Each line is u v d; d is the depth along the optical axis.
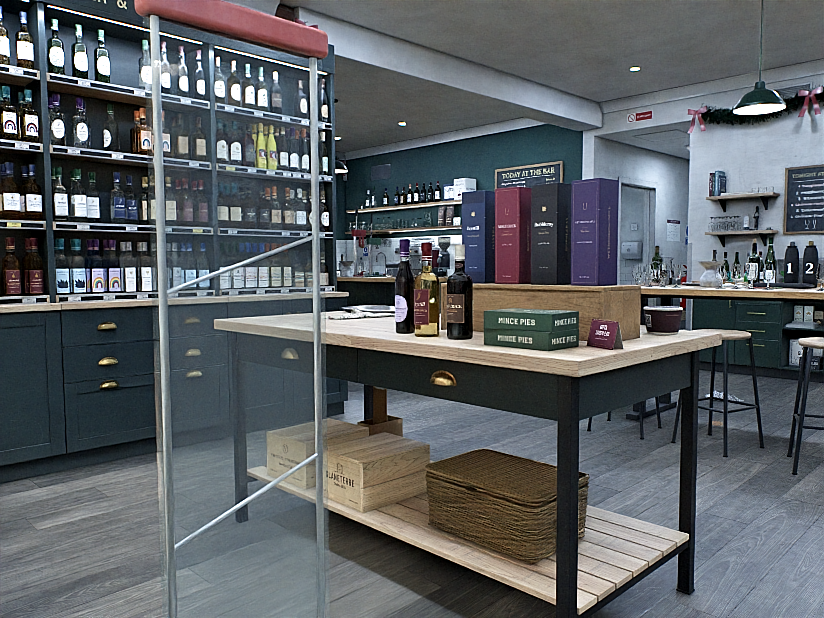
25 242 3.536
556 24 5.205
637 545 2.075
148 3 1.004
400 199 10.323
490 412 4.879
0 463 3.286
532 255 2.085
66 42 3.773
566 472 1.647
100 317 3.588
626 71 6.490
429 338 2.028
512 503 1.964
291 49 1.194
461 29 5.305
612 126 7.737
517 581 1.844
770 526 2.746
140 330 3.743
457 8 4.869
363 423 2.975
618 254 8.417
